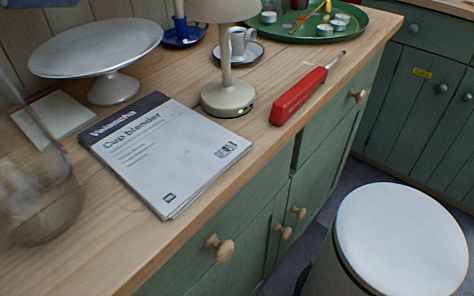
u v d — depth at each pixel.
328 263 0.660
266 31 0.661
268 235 0.712
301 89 0.417
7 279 0.253
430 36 0.938
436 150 1.156
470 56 0.878
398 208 0.625
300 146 0.571
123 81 0.477
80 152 0.386
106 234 0.292
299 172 0.654
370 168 1.484
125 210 0.313
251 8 0.322
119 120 0.417
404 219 0.602
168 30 0.658
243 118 0.425
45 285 0.251
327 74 0.509
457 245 0.548
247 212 0.498
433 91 1.037
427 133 1.146
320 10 0.754
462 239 0.560
